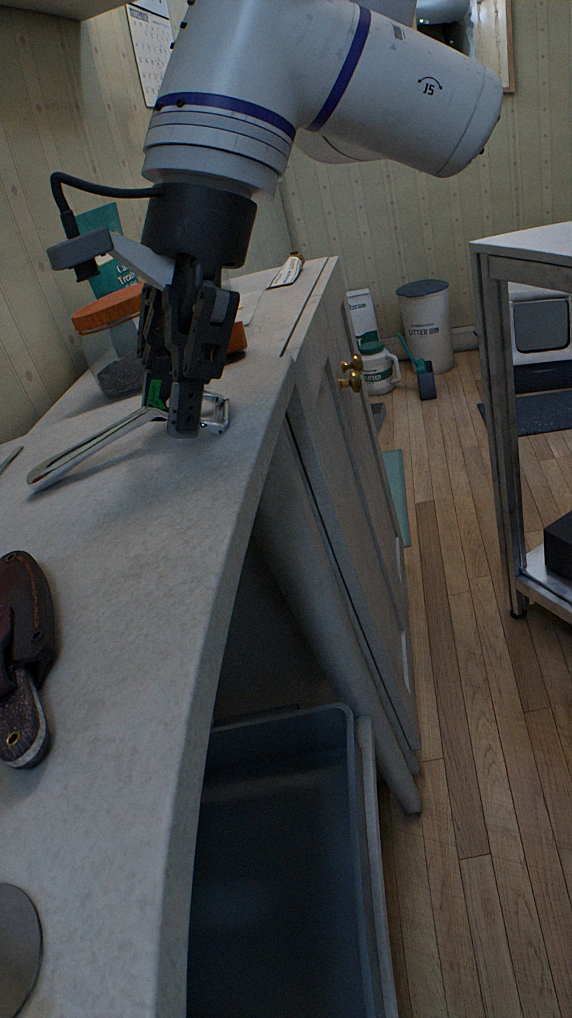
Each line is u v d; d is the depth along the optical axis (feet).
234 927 1.900
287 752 2.354
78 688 0.713
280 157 0.915
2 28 0.913
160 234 0.875
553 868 3.148
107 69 1.754
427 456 6.054
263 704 2.752
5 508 1.097
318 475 1.926
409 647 3.779
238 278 2.784
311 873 2.054
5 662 0.661
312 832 2.166
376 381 7.048
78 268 0.811
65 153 1.613
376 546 3.141
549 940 2.882
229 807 2.232
